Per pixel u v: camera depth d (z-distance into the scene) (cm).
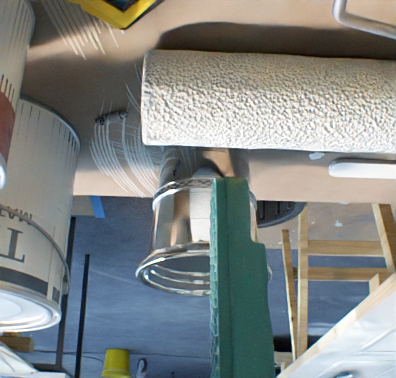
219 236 16.9
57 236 46.1
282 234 280.4
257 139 39.5
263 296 15.7
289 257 271.4
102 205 261.4
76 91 46.0
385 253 137.3
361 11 37.1
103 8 33.8
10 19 34.5
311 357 174.9
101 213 269.2
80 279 363.8
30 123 46.1
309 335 500.7
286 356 491.3
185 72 38.0
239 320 15.1
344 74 38.3
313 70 38.3
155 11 37.7
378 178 58.4
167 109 38.0
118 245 307.0
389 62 39.8
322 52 41.0
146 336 514.4
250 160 55.6
